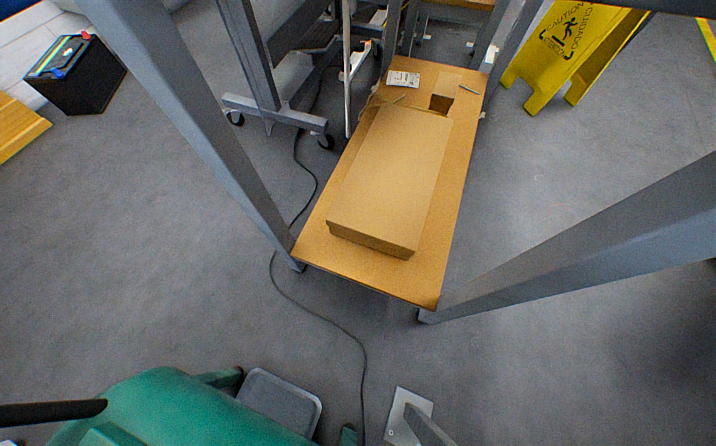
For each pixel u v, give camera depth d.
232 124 1.100
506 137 1.027
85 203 0.923
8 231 0.876
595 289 0.739
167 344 0.697
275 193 0.924
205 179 0.962
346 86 0.837
